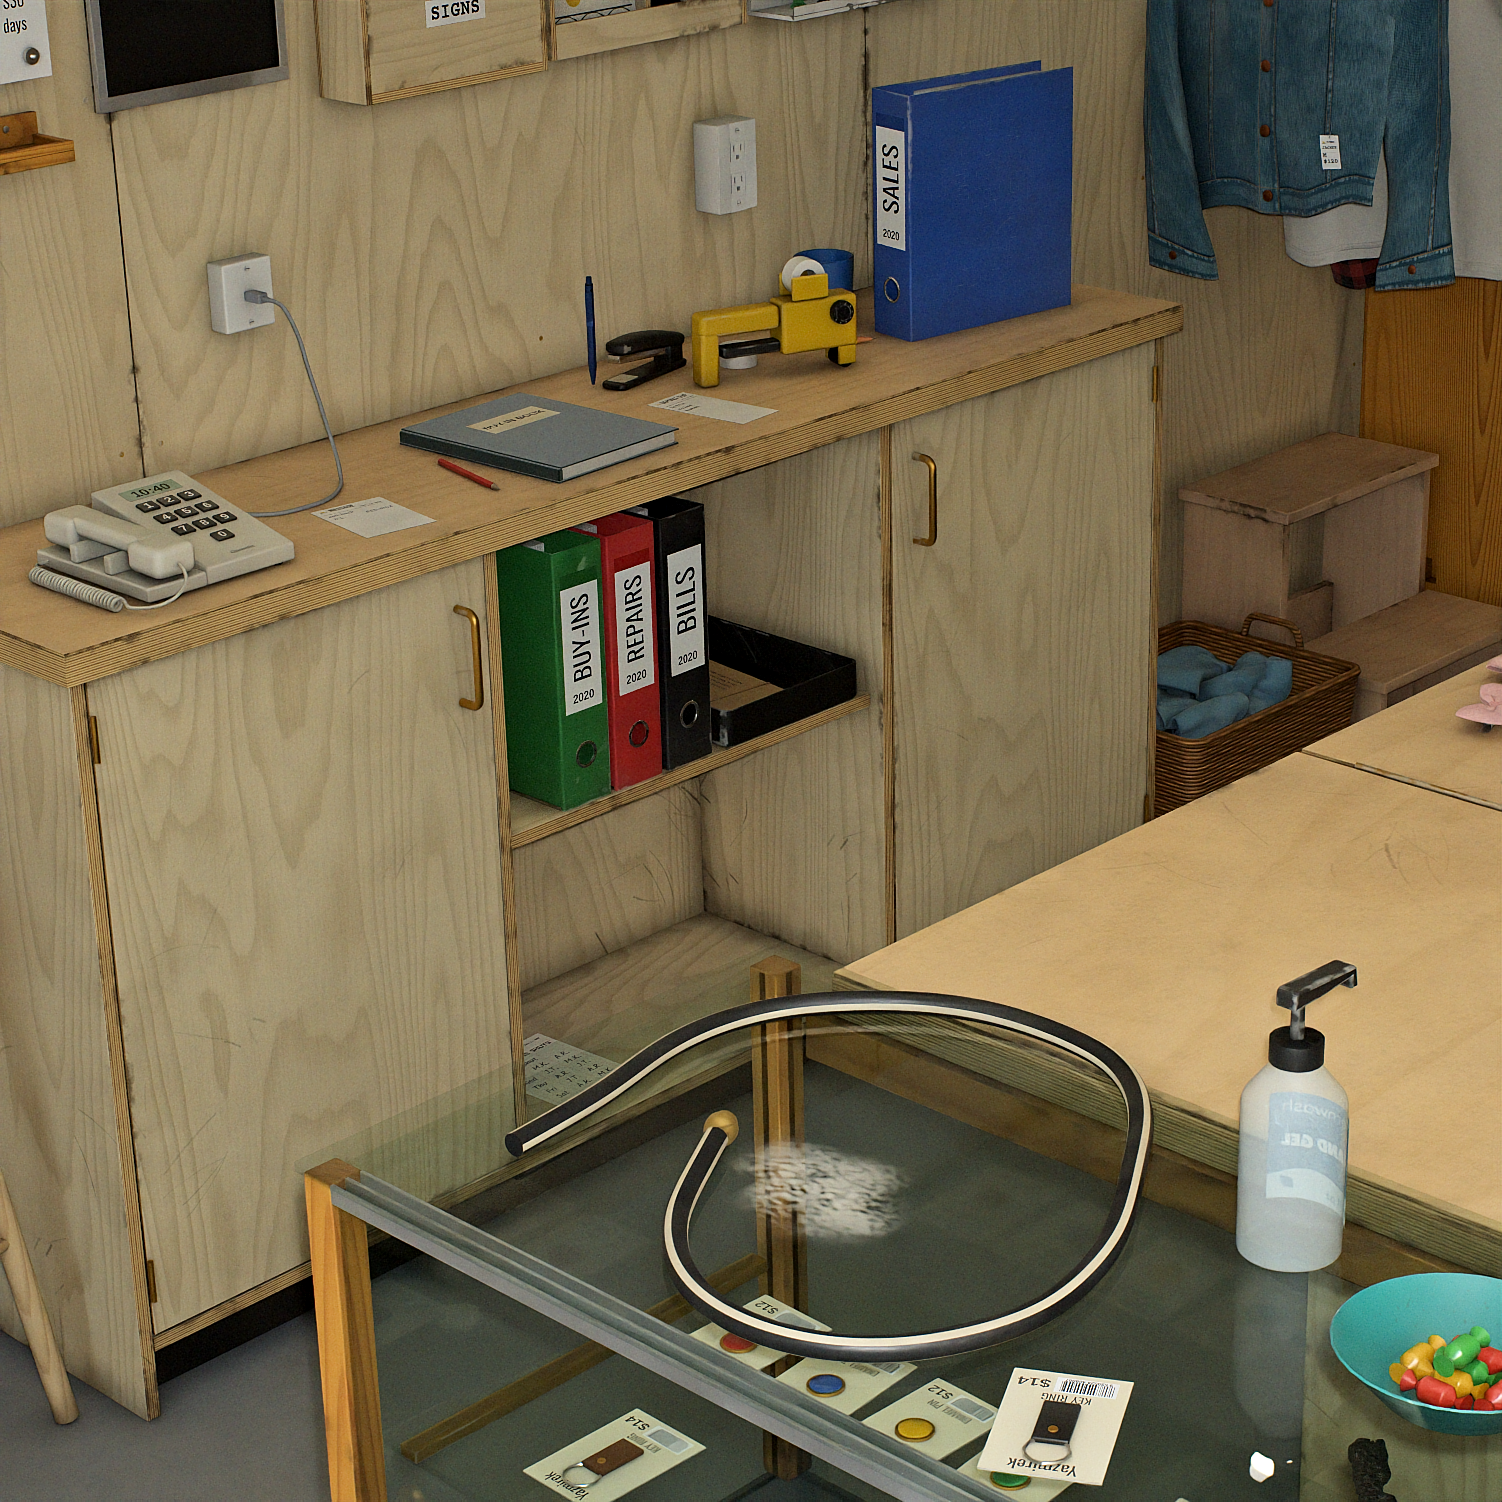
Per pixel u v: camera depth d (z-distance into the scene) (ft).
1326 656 16.706
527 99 13.400
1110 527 14.823
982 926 8.373
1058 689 14.835
